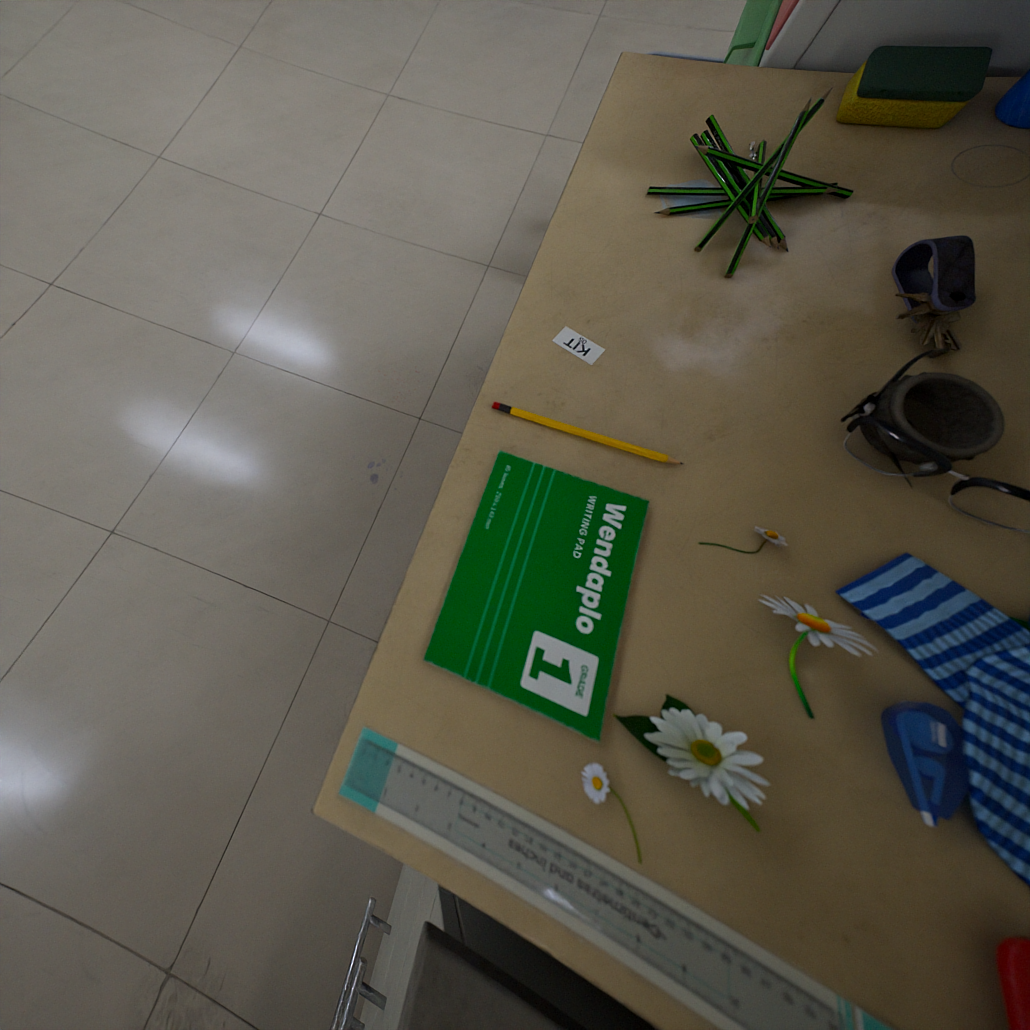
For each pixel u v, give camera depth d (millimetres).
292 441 1315
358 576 1170
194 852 980
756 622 411
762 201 544
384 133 1772
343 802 367
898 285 533
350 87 1858
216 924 943
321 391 1376
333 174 1702
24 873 983
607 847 356
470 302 1489
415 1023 389
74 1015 916
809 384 495
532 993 412
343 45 1938
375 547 1197
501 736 380
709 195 585
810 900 350
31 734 1064
